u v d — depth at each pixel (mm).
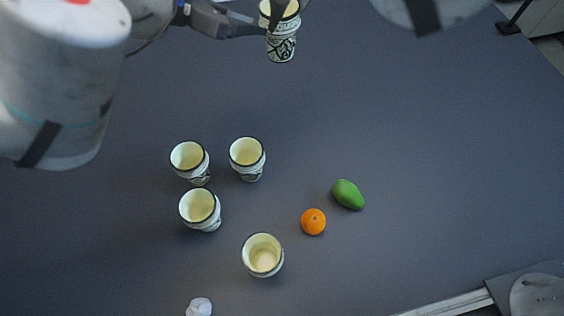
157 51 970
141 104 863
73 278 635
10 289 625
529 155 776
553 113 841
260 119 836
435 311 579
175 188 735
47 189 735
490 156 775
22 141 299
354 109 851
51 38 227
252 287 625
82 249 664
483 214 699
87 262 651
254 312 602
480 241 669
